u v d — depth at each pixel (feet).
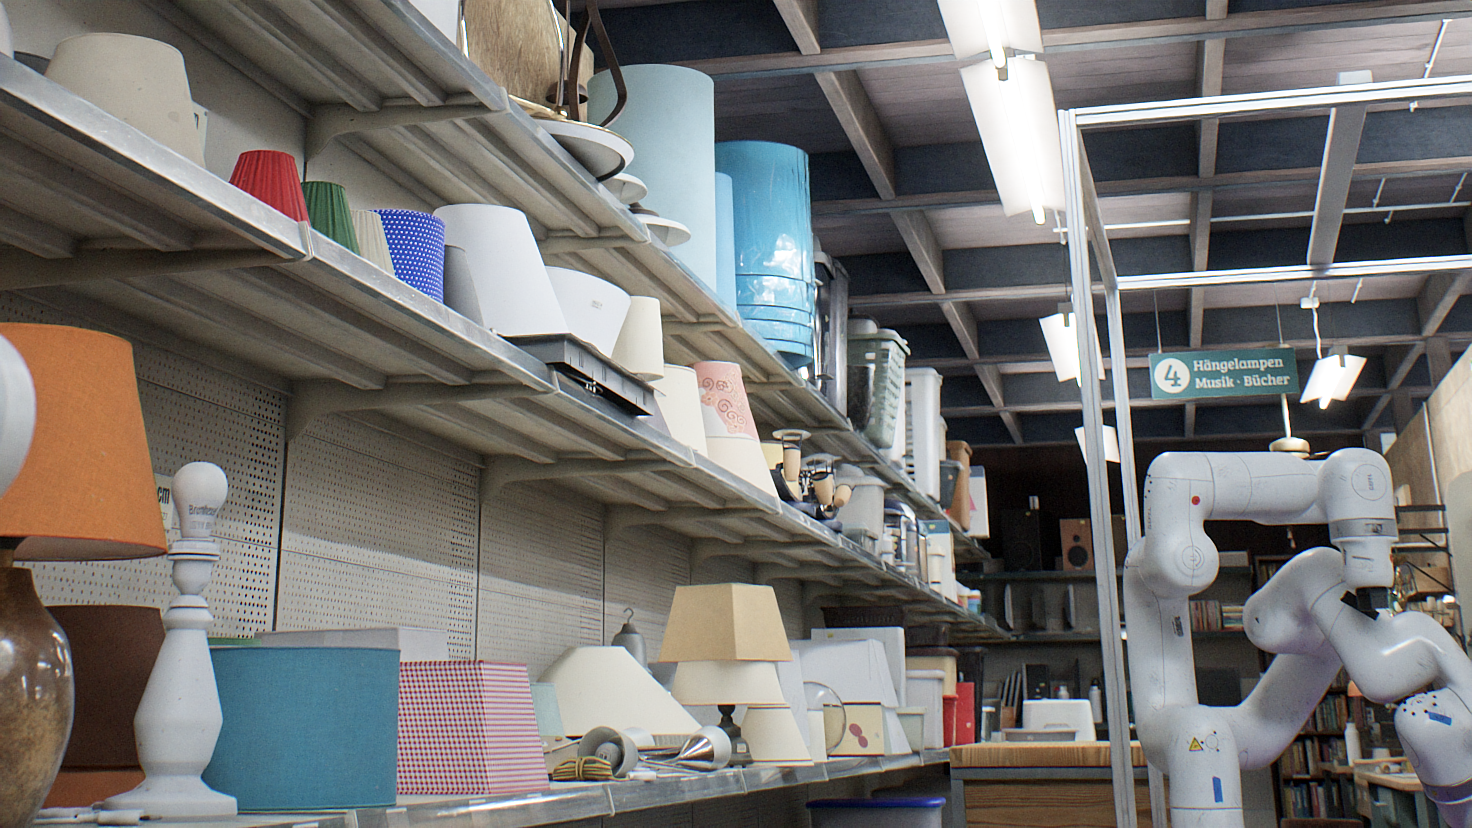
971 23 14.808
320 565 10.896
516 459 13.632
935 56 18.301
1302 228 27.531
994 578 41.625
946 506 32.211
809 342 19.204
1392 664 7.386
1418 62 20.728
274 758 6.781
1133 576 7.564
